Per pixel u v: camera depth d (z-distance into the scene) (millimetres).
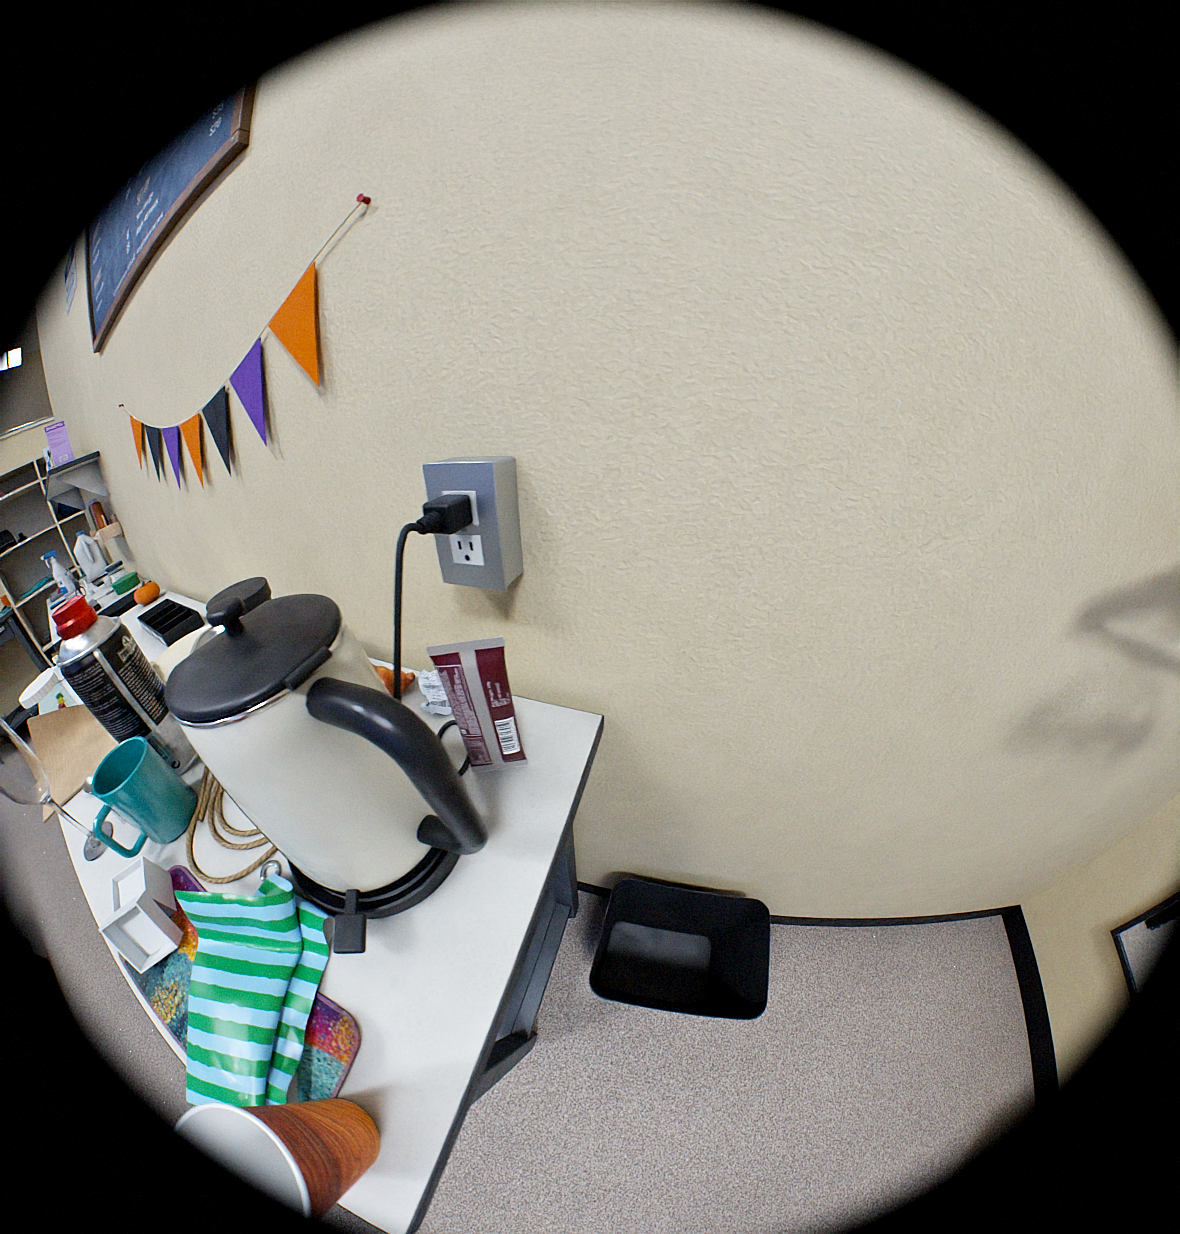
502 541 294
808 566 274
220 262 184
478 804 308
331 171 133
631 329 208
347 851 177
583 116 108
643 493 279
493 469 254
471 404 266
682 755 452
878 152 77
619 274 185
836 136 80
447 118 109
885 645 290
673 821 561
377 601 438
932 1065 349
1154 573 123
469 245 184
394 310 224
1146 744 198
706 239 157
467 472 260
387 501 343
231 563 508
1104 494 130
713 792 485
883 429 196
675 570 311
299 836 156
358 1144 59
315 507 374
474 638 425
